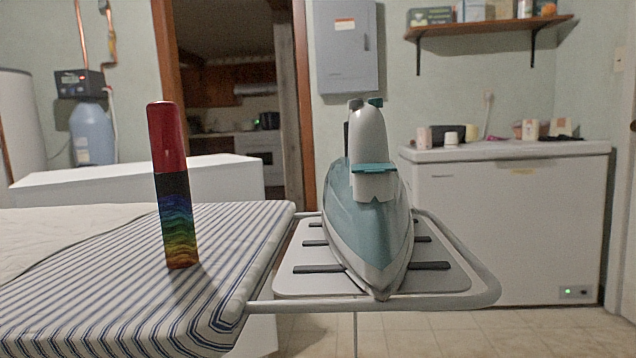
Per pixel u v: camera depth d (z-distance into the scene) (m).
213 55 5.613
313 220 0.490
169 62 2.288
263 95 6.188
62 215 0.547
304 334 1.742
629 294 1.671
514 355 1.506
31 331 0.227
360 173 0.286
